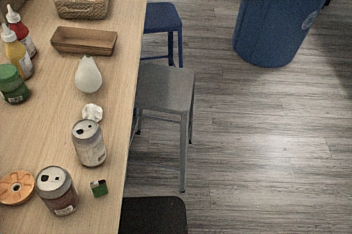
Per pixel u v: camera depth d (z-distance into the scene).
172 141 1.857
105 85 0.870
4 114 0.771
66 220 0.606
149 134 1.879
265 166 1.789
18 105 0.795
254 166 1.783
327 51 2.627
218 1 3.063
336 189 1.723
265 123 2.015
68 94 0.835
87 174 0.677
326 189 1.718
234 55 2.485
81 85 0.788
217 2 3.048
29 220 0.600
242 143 1.889
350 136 1.998
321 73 2.417
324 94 2.253
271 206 1.623
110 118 0.790
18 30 0.839
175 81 1.280
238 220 1.557
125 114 0.803
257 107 2.108
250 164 1.790
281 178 1.743
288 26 2.077
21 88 0.769
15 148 0.707
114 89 0.862
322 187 1.725
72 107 0.805
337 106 2.178
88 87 0.791
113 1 1.182
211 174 1.724
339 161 1.856
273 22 2.075
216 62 2.405
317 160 1.848
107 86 0.867
